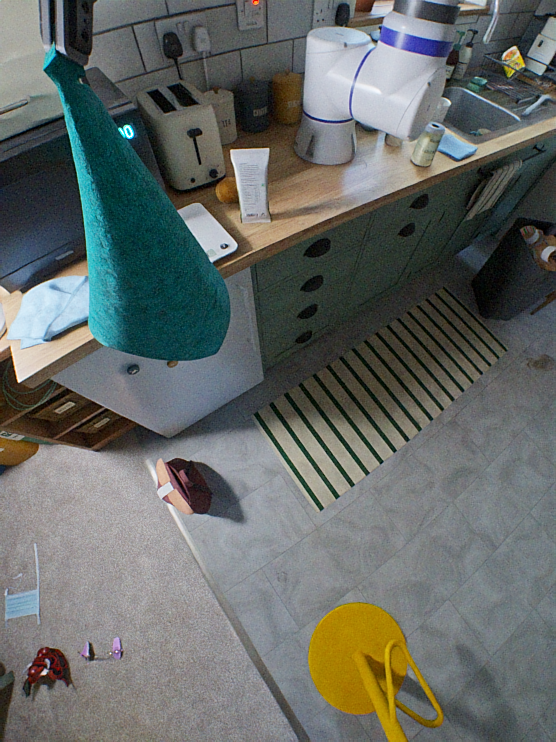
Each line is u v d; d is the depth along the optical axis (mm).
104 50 574
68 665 970
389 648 767
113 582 1105
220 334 492
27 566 1115
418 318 1637
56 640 1005
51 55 152
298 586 1114
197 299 383
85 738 873
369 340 1576
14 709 898
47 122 447
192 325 413
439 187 932
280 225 677
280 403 1435
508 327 1626
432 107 587
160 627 1042
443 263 1824
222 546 1178
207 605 1081
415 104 531
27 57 374
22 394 839
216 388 1178
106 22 537
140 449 1343
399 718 910
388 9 862
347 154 774
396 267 1333
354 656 983
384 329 1605
